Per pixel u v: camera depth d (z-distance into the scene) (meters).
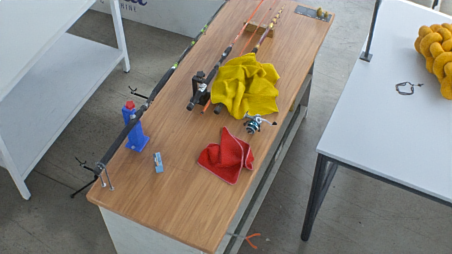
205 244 2.054
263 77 2.621
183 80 2.625
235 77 2.510
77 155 3.463
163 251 2.338
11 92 3.526
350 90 2.614
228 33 2.847
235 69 2.540
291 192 3.265
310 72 3.316
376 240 3.034
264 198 3.241
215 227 2.103
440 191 2.221
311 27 2.877
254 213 3.037
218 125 2.438
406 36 2.883
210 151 2.304
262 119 2.399
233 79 2.515
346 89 2.618
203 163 2.297
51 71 3.648
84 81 3.575
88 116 3.680
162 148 2.358
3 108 3.431
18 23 3.018
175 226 2.107
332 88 3.824
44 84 3.567
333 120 2.490
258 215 3.165
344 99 2.575
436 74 2.575
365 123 2.476
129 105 2.179
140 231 2.286
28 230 3.093
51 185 3.309
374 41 2.852
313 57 2.727
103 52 3.759
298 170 3.370
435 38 2.606
